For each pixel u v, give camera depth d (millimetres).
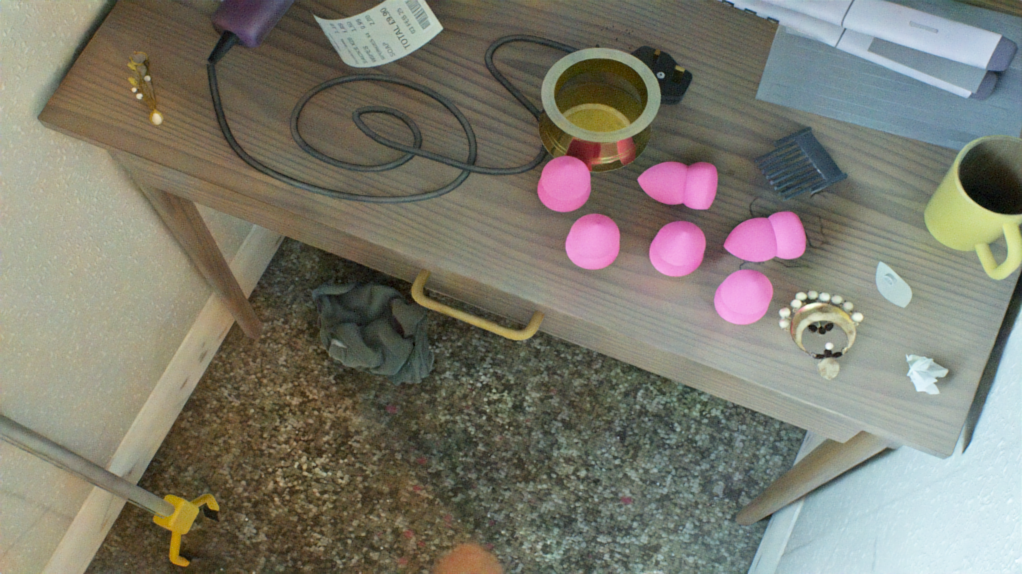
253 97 1065
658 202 1038
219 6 1036
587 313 1004
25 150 1088
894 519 1108
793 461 1714
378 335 1732
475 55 1083
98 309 1370
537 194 1039
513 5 1101
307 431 1717
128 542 1661
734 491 1698
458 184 1035
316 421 1722
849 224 1035
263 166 1037
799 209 1038
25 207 1130
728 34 1095
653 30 1095
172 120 1057
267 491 1687
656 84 984
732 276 969
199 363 1710
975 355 998
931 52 1016
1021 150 970
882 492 1201
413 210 1032
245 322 1682
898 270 1021
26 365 1268
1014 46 996
